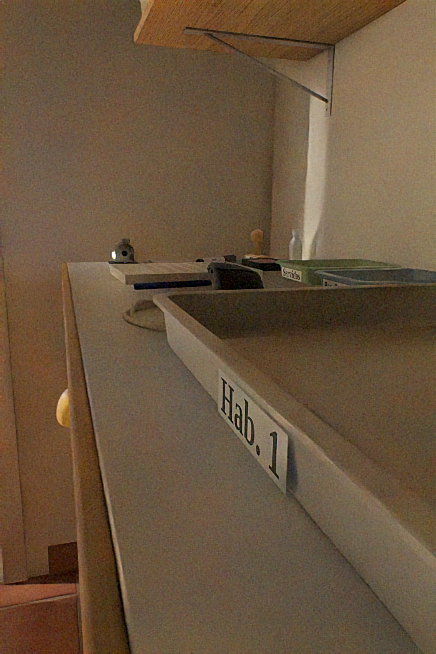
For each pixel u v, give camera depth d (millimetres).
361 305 501
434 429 270
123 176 1300
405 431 267
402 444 252
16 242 1259
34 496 1404
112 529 189
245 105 1353
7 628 1272
